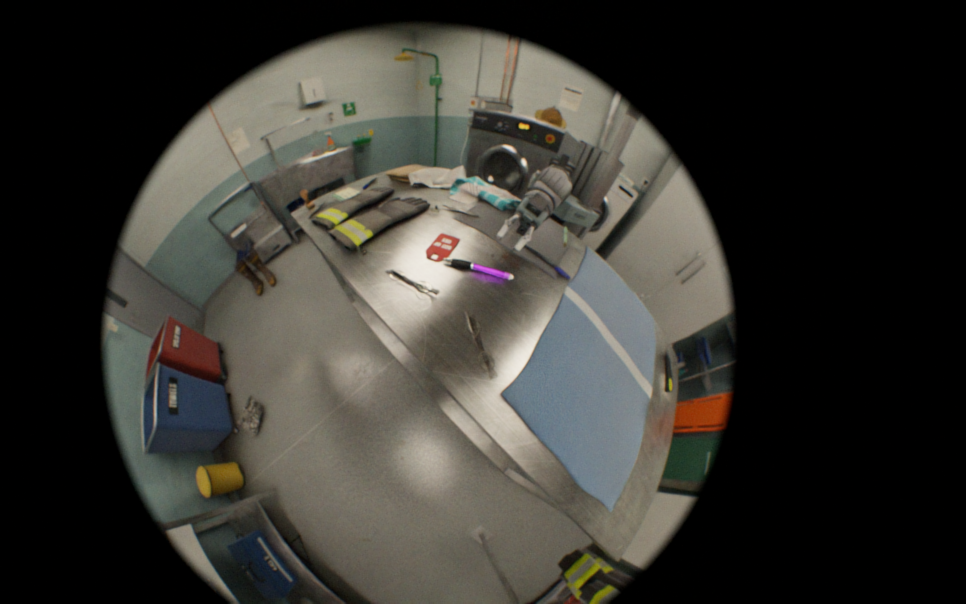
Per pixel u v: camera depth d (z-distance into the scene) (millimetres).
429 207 377
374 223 339
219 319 1393
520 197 1118
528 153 750
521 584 423
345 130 1242
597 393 199
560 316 255
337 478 852
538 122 484
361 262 316
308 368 1139
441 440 951
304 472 851
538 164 769
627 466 136
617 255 840
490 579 496
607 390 199
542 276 298
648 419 163
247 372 1125
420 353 241
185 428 424
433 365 234
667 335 645
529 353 236
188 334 737
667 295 542
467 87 753
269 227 1645
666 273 483
